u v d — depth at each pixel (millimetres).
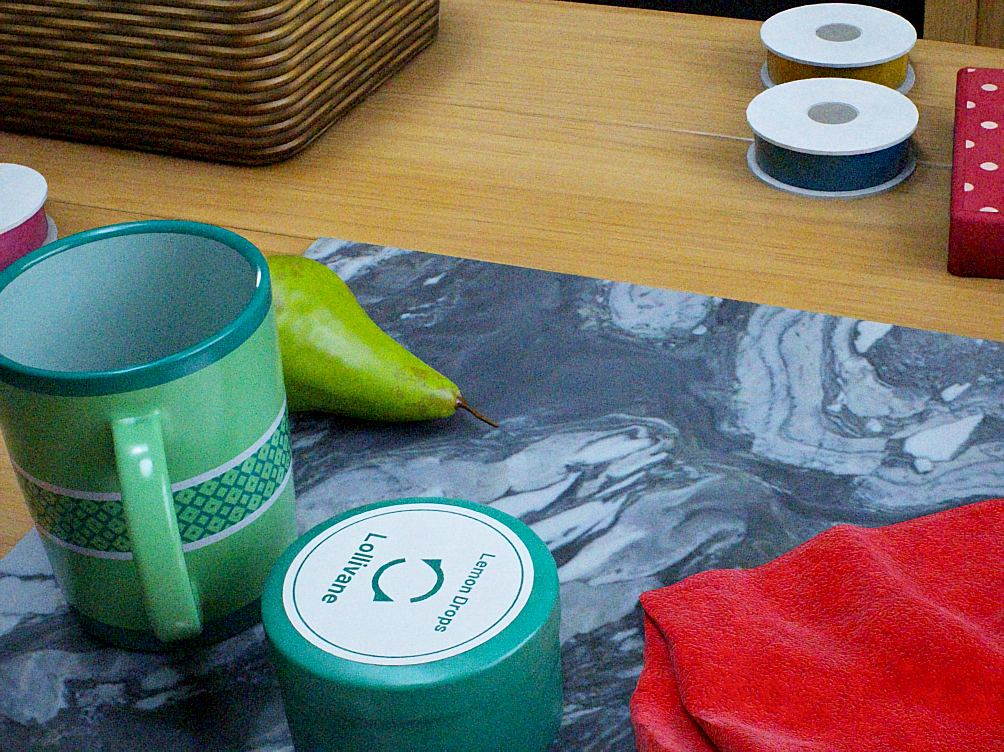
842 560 554
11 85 865
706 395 649
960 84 797
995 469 600
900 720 497
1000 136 750
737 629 528
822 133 771
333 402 632
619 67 900
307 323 619
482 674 464
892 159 772
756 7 1915
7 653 555
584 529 589
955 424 623
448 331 697
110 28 813
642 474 612
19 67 855
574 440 631
